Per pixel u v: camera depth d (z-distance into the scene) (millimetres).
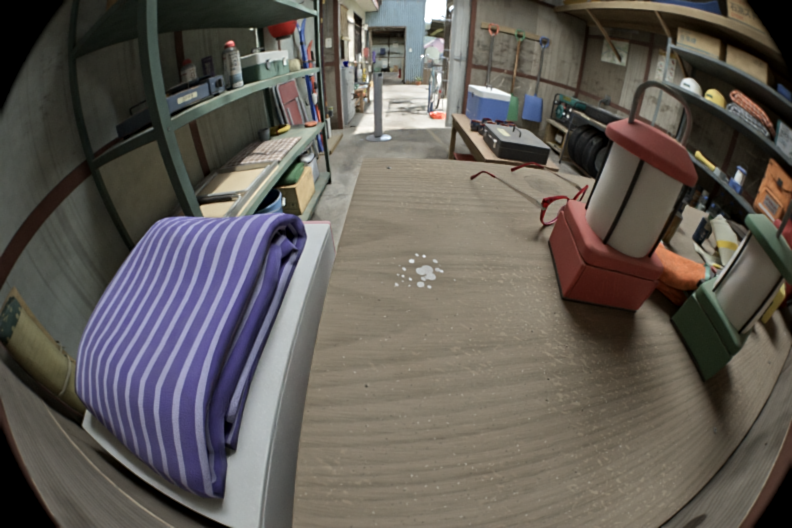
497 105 1819
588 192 425
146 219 724
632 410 150
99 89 304
